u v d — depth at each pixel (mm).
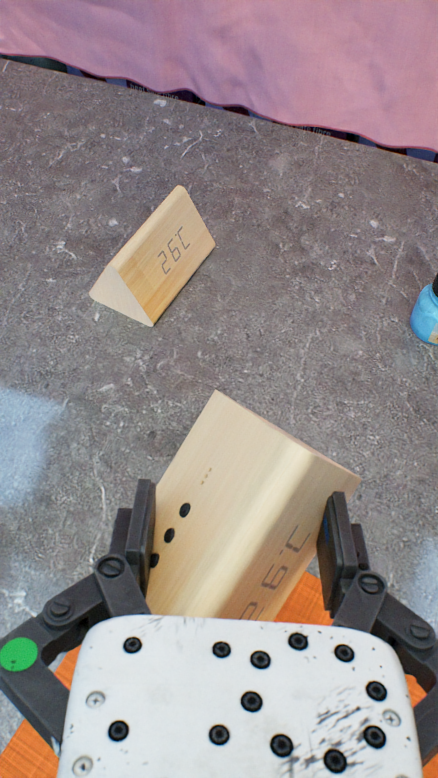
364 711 175
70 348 604
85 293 638
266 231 677
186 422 562
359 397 572
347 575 230
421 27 619
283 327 613
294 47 681
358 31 653
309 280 642
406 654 213
